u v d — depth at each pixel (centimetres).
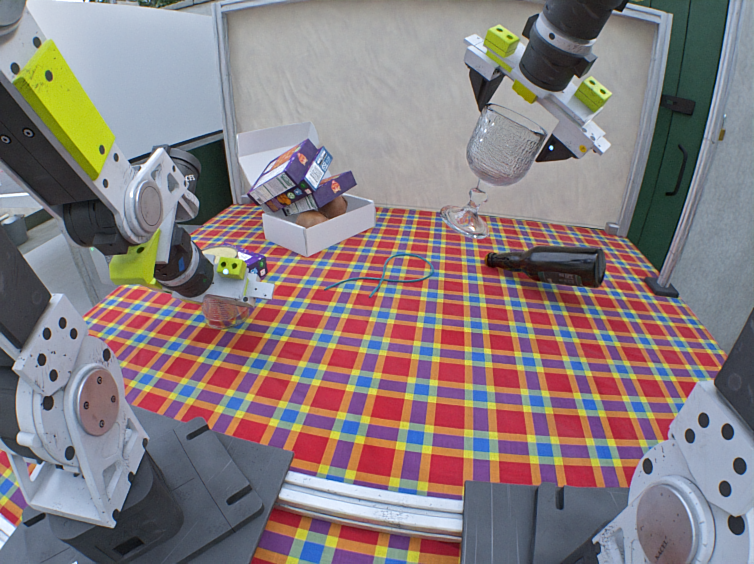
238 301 43.2
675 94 72.9
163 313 57.3
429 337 52.2
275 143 83.8
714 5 57.0
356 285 64.7
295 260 73.1
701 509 10.0
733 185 78.2
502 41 31.0
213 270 43.0
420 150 89.9
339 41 78.9
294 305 59.4
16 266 13.0
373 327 54.4
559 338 51.0
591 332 51.9
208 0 228.2
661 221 91.6
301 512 29.3
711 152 46.2
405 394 43.0
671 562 10.3
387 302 60.0
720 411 10.0
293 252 76.2
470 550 23.7
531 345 50.0
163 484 25.1
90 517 17.1
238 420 39.3
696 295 98.8
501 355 48.4
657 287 60.9
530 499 27.0
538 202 90.1
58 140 15.8
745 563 7.5
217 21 78.0
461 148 87.3
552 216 90.7
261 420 39.5
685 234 54.8
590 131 32.4
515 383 43.8
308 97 88.1
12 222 264.9
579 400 40.5
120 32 96.7
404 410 40.9
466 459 34.9
